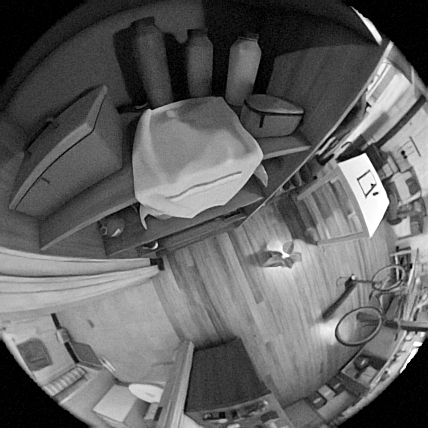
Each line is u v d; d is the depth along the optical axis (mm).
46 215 196
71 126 117
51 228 197
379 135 1219
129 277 714
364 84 70
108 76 191
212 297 1189
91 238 458
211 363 699
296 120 229
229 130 275
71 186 193
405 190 938
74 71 105
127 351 900
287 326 1077
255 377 433
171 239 911
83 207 217
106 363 750
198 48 158
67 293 247
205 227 942
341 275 1232
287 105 202
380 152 1011
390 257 1251
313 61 130
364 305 1038
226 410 210
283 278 1249
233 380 458
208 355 820
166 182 232
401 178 991
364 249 1328
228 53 252
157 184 231
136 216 582
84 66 114
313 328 1039
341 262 1284
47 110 131
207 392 377
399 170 944
